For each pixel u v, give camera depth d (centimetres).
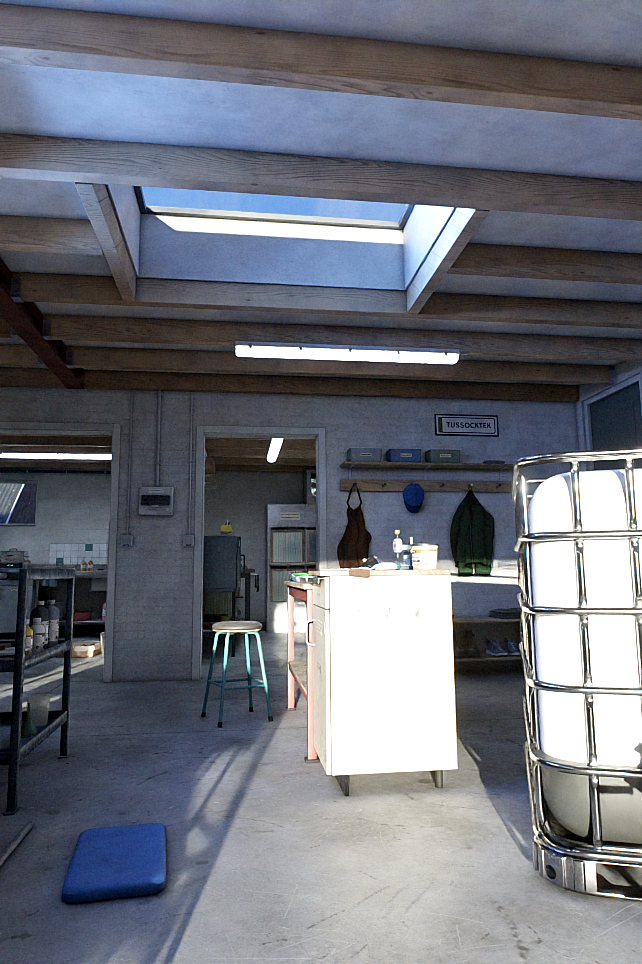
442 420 584.2
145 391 553.1
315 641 287.1
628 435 530.0
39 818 227.9
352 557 547.9
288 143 258.5
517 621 533.0
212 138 255.0
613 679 176.7
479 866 188.0
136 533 535.5
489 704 417.2
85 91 229.2
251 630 379.4
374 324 449.2
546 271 341.3
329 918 160.4
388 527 564.3
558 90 214.2
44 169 250.1
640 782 171.3
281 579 943.9
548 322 409.0
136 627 525.0
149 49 196.8
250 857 195.5
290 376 564.6
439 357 453.4
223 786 261.2
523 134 254.1
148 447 546.7
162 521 539.6
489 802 240.2
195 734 346.2
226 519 977.8
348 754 250.4
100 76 222.3
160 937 152.5
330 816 228.0
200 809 235.8
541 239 335.3
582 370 538.7
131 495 539.3
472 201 274.1
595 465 579.3
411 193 269.4
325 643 255.8
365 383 572.8
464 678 519.4
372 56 206.7
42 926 157.5
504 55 213.4
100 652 712.6
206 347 491.9
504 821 221.8
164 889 175.9
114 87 227.5
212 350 498.7
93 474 961.3
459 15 199.1
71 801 244.9
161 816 229.2
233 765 289.7
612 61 217.5
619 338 479.3
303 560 951.6
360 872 185.1
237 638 854.3
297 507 960.4
